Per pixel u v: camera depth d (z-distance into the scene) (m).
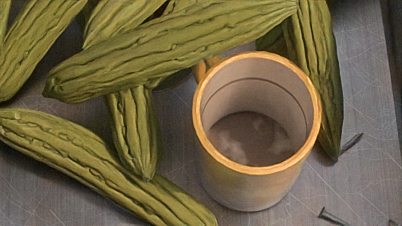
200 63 0.603
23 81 0.631
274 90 0.591
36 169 0.623
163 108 0.642
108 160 0.590
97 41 0.592
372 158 0.631
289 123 0.613
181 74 0.651
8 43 0.613
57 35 0.623
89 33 0.591
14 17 0.668
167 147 0.631
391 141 0.636
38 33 0.611
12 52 0.613
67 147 0.591
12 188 0.618
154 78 0.564
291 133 0.618
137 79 0.562
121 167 0.588
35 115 0.599
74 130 0.597
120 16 0.593
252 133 0.630
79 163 0.593
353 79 0.653
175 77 0.650
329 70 0.606
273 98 0.602
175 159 0.628
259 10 0.531
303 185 0.622
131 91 0.595
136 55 0.552
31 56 0.618
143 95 0.594
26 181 0.620
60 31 0.623
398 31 0.651
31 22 0.609
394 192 0.621
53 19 0.610
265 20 0.533
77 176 0.599
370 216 0.615
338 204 0.618
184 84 0.649
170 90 0.647
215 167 0.544
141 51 0.550
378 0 0.679
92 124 0.637
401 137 0.636
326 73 0.606
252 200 0.582
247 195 0.571
